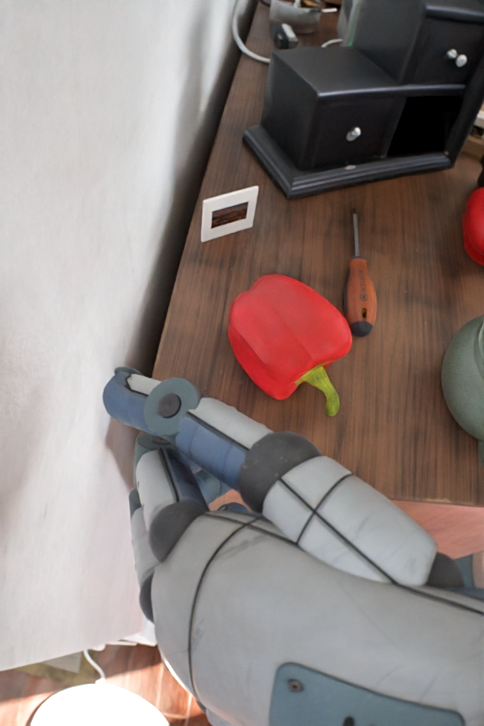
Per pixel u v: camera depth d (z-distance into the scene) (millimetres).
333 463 118
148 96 302
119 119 255
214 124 707
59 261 217
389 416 391
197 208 471
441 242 485
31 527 226
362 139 475
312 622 89
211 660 101
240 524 109
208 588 101
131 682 916
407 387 404
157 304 517
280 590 94
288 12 639
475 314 447
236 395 387
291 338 337
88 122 209
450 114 490
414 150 523
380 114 451
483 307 452
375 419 388
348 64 430
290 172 477
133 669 930
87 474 330
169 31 306
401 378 407
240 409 382
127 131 276
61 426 260
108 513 418
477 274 471
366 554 95
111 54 211
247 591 97
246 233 461
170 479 133
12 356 183
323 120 431
